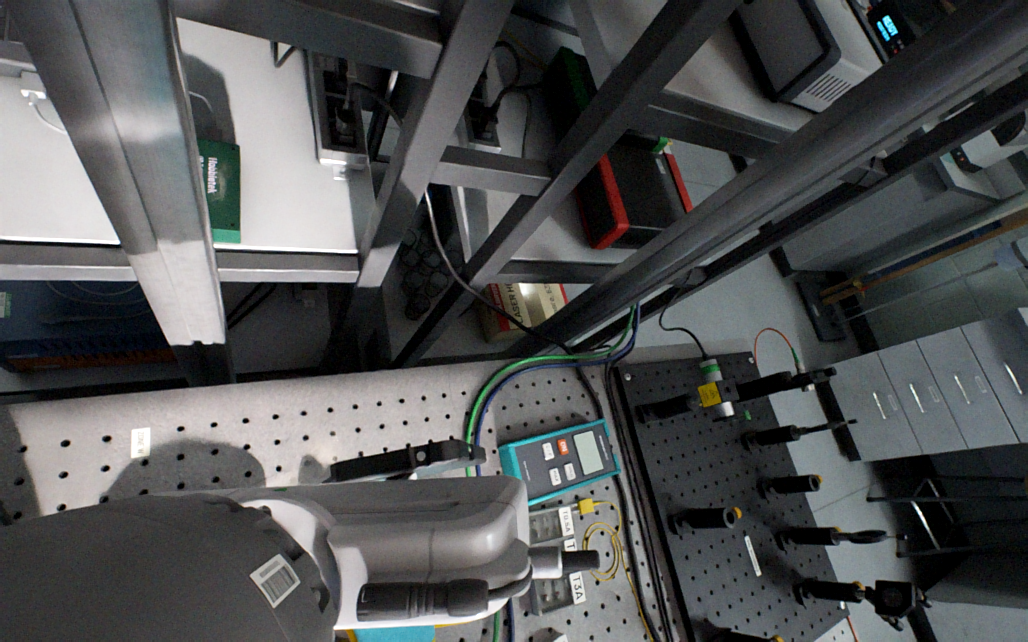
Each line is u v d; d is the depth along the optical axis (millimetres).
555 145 813
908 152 613
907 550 2404
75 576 83
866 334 2907
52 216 428
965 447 1978
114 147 223
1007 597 1961
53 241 425
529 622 502
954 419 2013
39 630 70
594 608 543
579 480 561
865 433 2301
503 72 817
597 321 716
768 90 506
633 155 778
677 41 331
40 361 708
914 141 607
